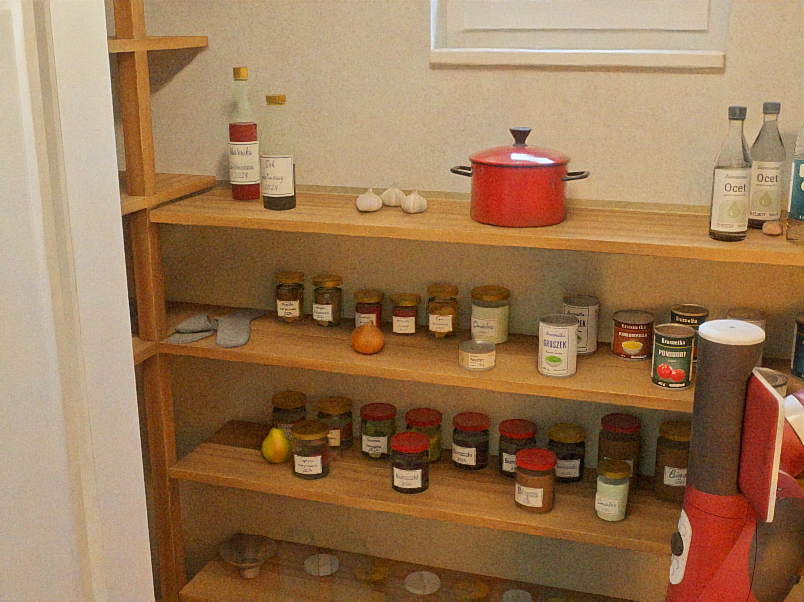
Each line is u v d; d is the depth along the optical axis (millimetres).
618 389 1871
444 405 2310
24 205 1032
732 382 1242
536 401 2234
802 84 1887
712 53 1902
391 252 2251
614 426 2073
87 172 1123
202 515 2624
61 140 1076
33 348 1065
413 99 2140
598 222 1937
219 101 2289
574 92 2028
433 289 2144
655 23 2039
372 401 2369
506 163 1852
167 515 2276
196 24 2256
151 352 2139
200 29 2256
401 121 2162
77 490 1174
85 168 1119
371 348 2046
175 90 2317
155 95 2338
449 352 2082
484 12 2144
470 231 1863
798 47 1872
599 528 1966
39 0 1030
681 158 1995
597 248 1794
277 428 2256
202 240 2401
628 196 2049
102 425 1192
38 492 1093
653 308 2094
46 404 1094
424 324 2272
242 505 2573
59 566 1139
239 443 2367
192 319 2179
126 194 2097
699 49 2041
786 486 1340
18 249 1029
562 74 2026
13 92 1002
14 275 1027
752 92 1919
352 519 2476
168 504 2266
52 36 1046
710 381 1256
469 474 2202
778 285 2000
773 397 1170
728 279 2028
